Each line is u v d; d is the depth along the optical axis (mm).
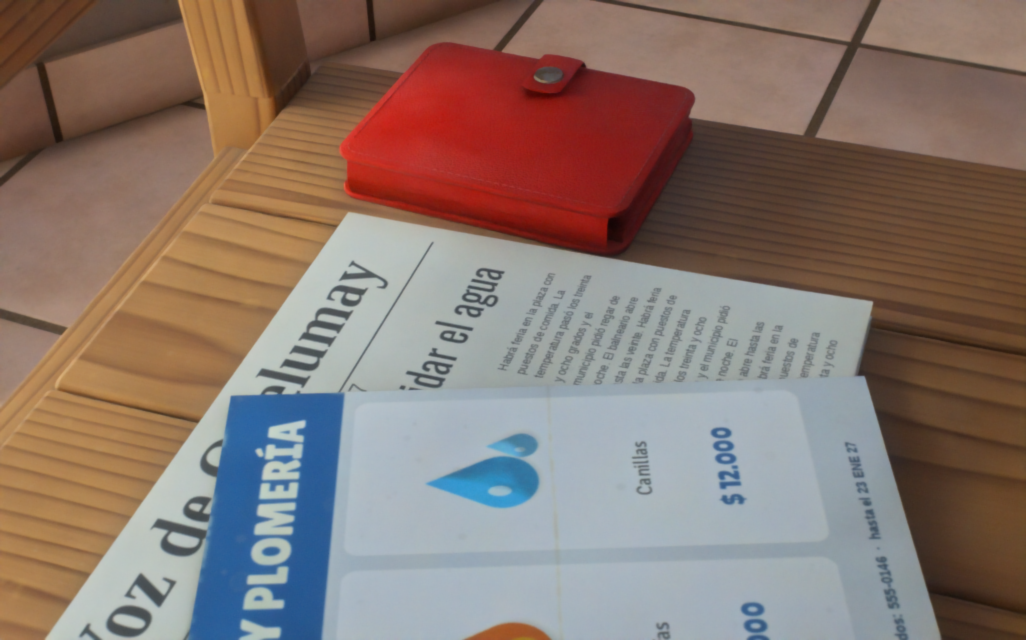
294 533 466
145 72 1487
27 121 1448
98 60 1453
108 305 603
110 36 1458
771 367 519
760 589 444
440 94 635
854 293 560
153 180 1426
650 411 502
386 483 480
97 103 1477
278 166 634
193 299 569
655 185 608
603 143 603
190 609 447
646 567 451
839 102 1495
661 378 517
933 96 1499
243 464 489
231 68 661
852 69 1542
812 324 534
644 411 502
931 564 461
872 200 604
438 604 443
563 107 624
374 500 475
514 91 635
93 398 533
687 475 480
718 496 472
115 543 468
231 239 596
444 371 523
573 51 1584
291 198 616
